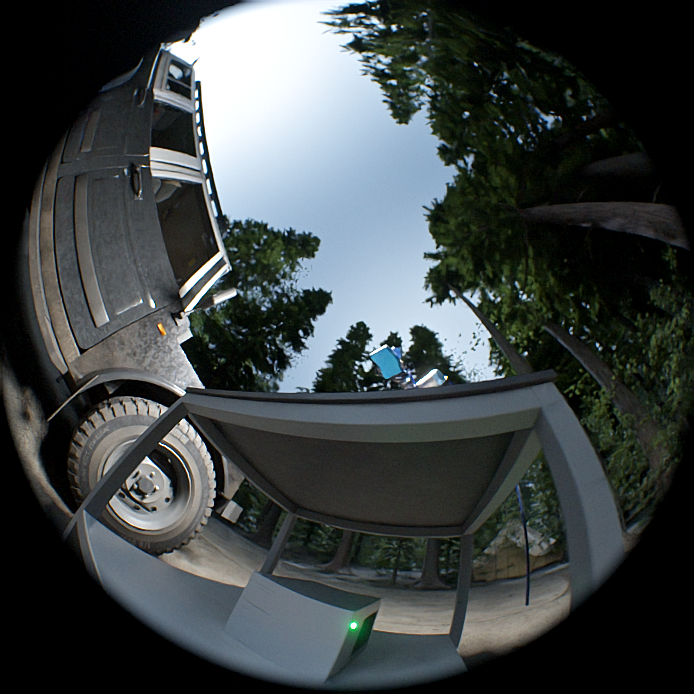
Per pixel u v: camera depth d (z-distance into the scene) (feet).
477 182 9.754
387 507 1.852
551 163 7.275
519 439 0.836
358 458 1.391
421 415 0.888
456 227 14.621
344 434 1.022
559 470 0.407
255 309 26.792
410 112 32.085
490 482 1.223
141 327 2.195
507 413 0.706
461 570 1.280
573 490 0.282
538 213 9.006
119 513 0.765
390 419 0.926
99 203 1.039
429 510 1.708
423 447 1.154
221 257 4.444
